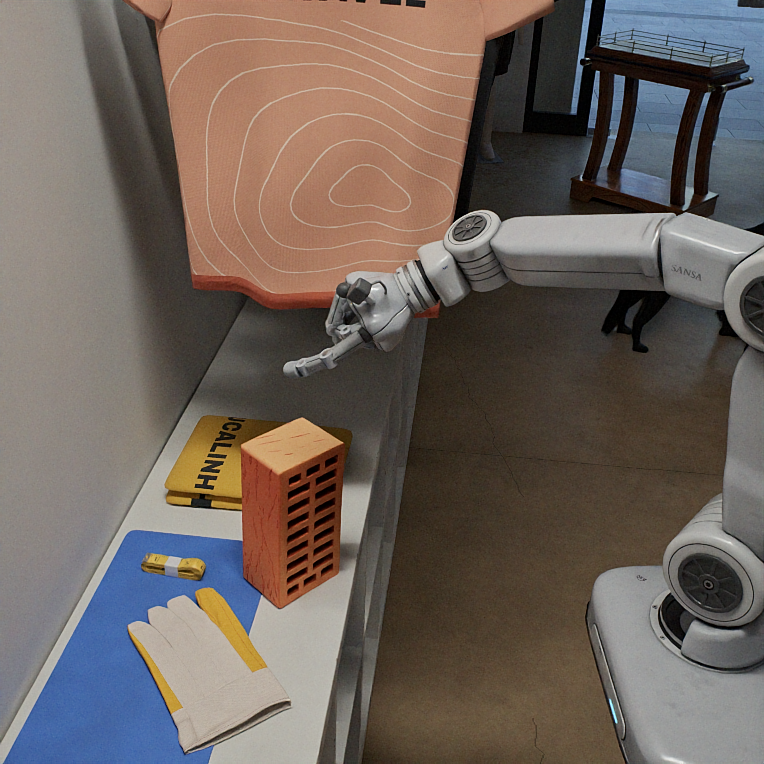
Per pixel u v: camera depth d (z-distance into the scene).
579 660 2.346
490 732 2.144
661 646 1.023
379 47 1.107
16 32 1.035
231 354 2.025
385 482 2.051
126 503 1.540
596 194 5.348
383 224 1.226
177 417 1.789
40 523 1.213
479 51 1.101
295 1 1.089
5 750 1.129
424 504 2.884
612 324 3.829
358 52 1.115
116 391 1.450
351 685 1.707
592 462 3.115
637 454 3.166
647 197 5.163
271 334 2.114
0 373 1.071
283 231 1.234
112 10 1.300
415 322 3.021
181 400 1.806
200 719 1.161
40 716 1.172
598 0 6.252
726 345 3.902
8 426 1.101
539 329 3.968
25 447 1.151
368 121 1.153
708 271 0.859
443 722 2.164
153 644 1.268
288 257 1.258
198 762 1.123
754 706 0.955
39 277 1.149
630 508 2.902
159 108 1.532
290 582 1.350
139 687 1.219
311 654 1.284
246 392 1.888
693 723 0.933
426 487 2.961
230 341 2.077
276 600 1.350
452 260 1.048
